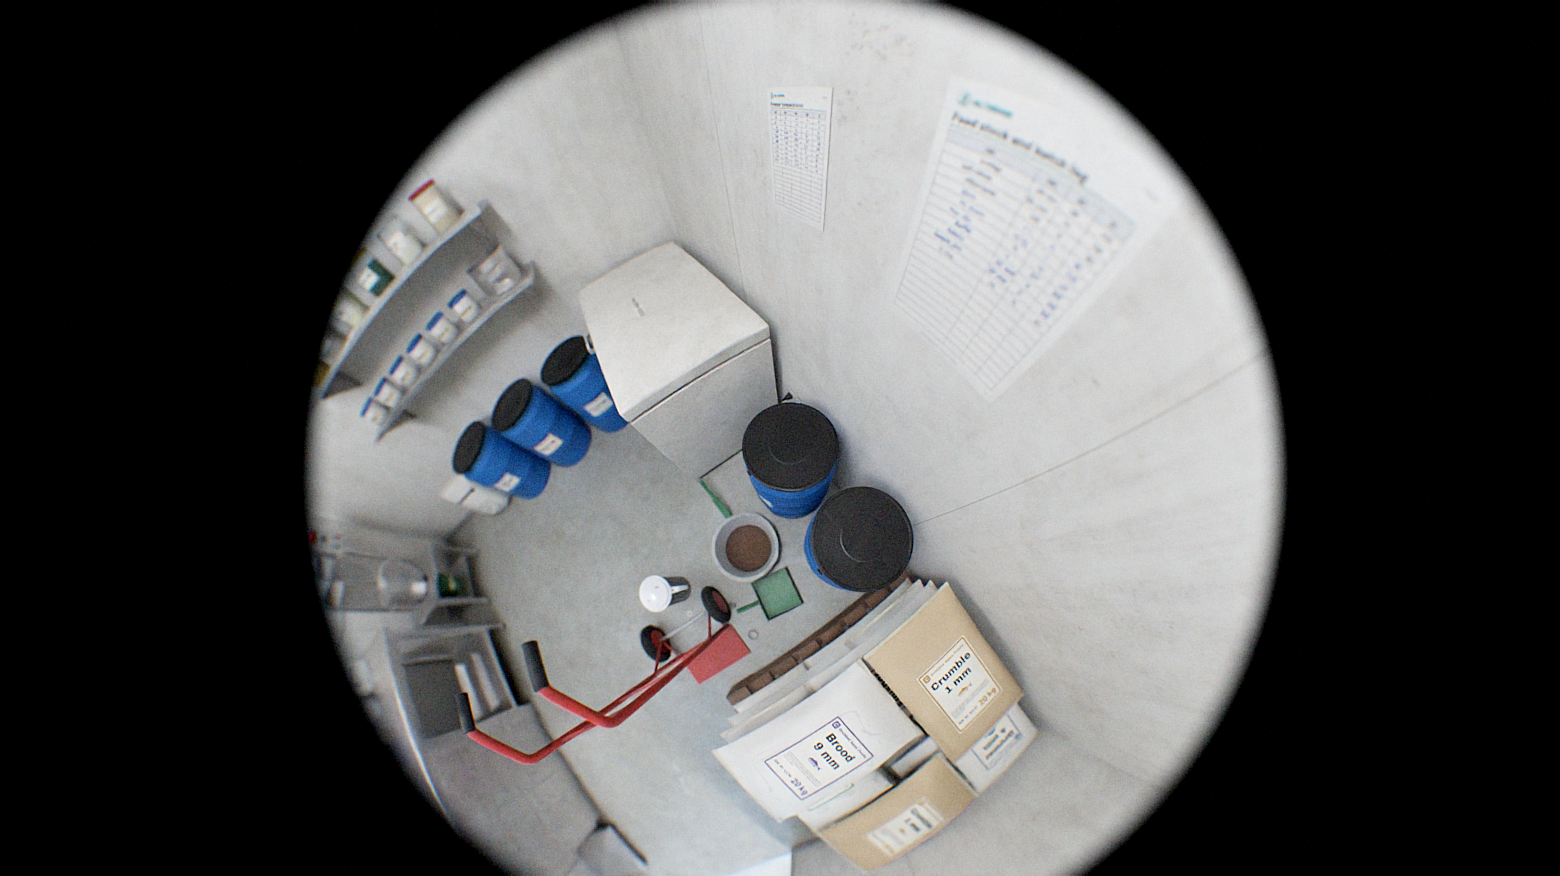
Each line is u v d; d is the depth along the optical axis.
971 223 0.261
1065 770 0.515
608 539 1.519
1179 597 0.198
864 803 0.697
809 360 0.973
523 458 1.397
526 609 1.339
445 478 1.173
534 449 1.337
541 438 1.302
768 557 1.480
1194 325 0.103
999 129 0.140
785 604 1.411
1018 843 0.372
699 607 1.403
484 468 1.108
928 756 0.812
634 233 1.086
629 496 1.610
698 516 1.571
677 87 0.370
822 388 1.027
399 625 0.708
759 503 1.595
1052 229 0.183
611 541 1.515
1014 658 0.805
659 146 0.687
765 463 1.003
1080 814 0.313
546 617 1.333
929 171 0.245
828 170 0.363
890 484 1.012
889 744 0.664
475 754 0.534
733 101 0.337
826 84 0.215
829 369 0.893
